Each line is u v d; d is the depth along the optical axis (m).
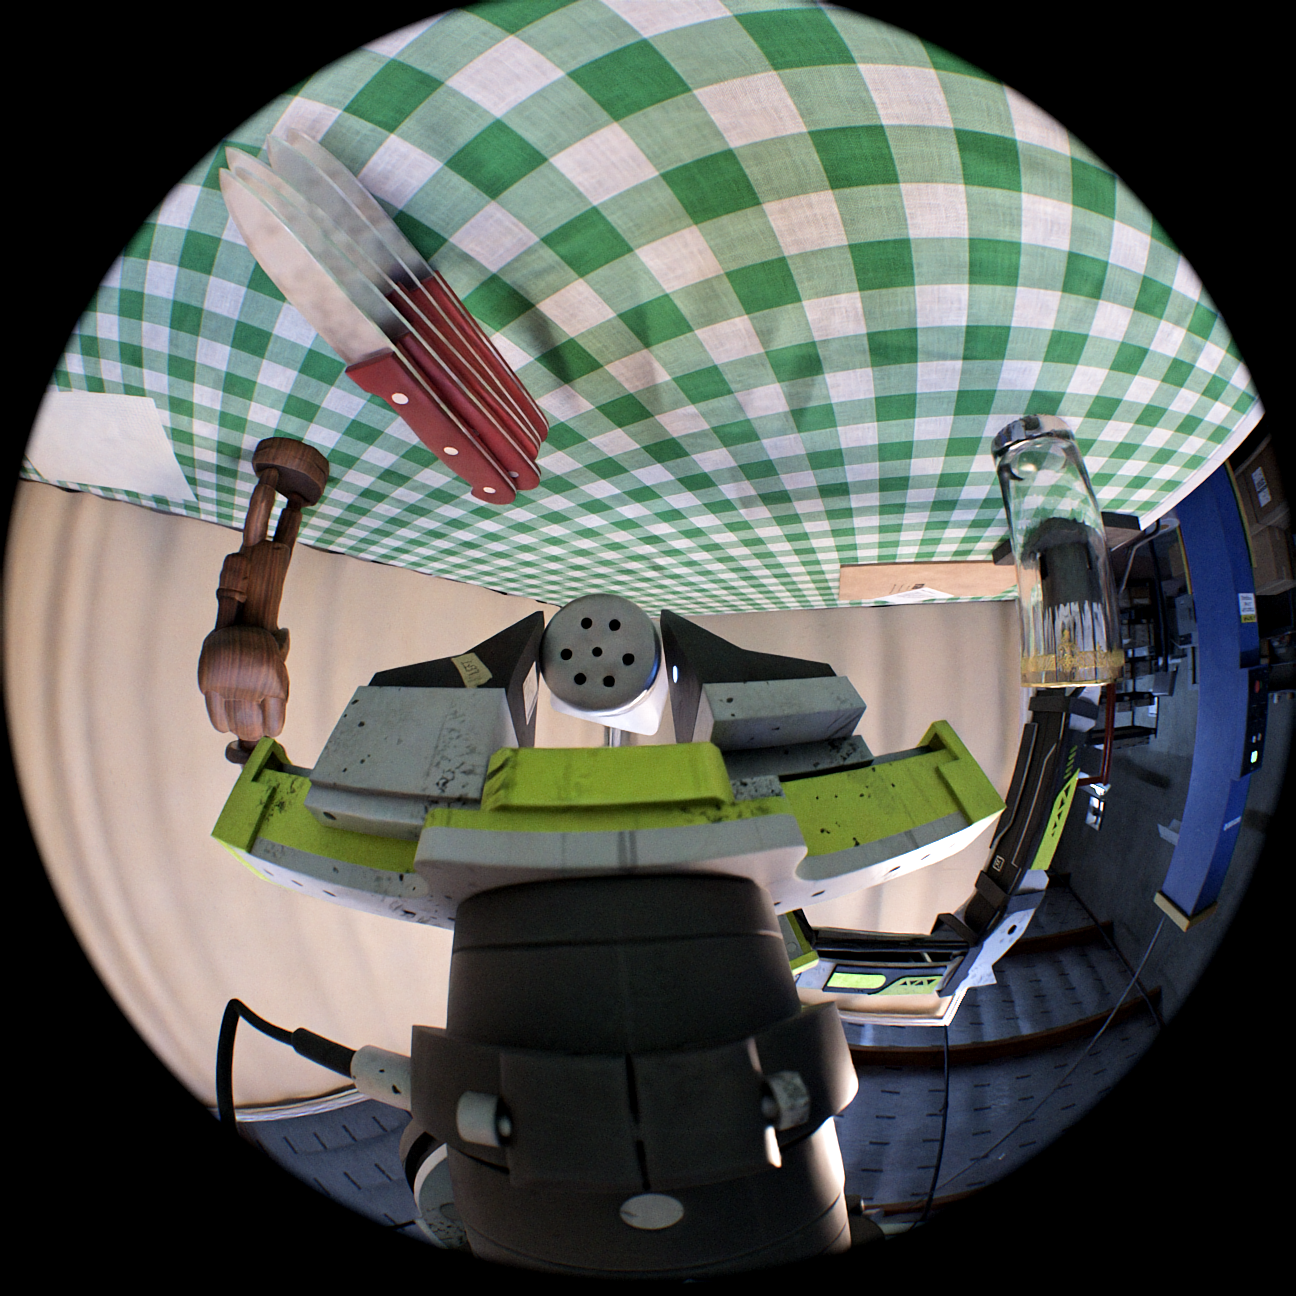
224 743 0.276
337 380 0.138
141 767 0.158
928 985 0.199
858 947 0.219
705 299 0.119
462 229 0.077
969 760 0.077
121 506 0.131
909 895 0.566
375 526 0.349
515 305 0.119
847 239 0.078
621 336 0.142
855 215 0.067
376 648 0.481
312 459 0.192
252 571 0.168
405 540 0.399
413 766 0.061
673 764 0.053
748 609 0.790
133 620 0.168
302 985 0.254
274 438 0.165
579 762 0.052
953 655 0.604
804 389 0.167
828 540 0.378
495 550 0.448
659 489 0.294
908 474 0.230
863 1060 2.276
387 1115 1.077
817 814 0.070
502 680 0.086
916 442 0.191
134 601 0.169
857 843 0.063
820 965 0.233
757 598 0.681
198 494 0.195
